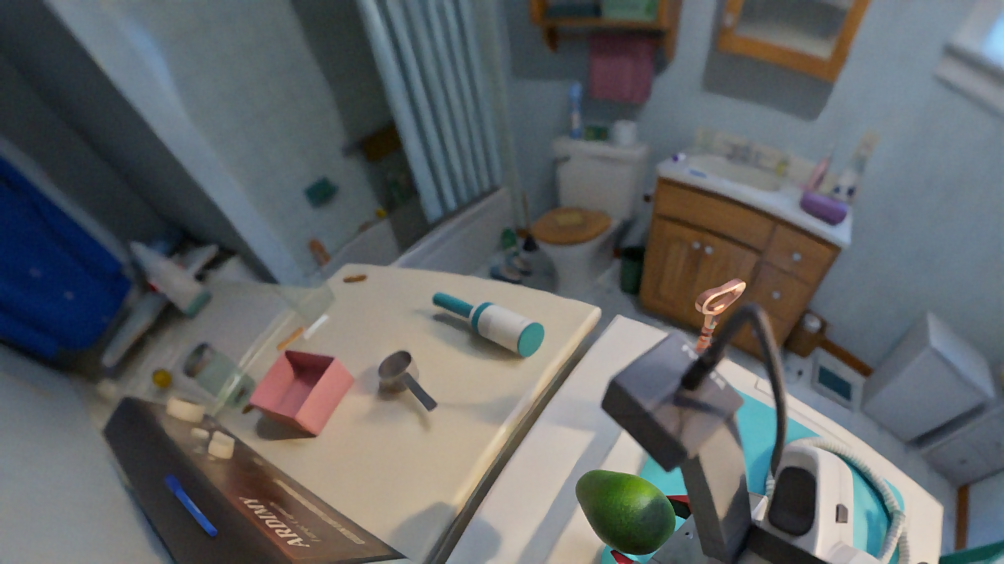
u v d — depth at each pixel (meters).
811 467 0.127
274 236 0.659
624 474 0.259
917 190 0.588
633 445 0.383
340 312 0.483
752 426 0.385
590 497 0.262
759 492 0.367
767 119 0.650
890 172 0.593
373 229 1.355
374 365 0.446
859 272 1.033
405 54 0.490
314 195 0.959
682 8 0.399
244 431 0.434
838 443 0.364
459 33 0.525
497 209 1.461
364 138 0.902
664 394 0.112
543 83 0.764
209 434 0.346
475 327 0.417
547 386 0.461
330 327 0.475
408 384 0.395
